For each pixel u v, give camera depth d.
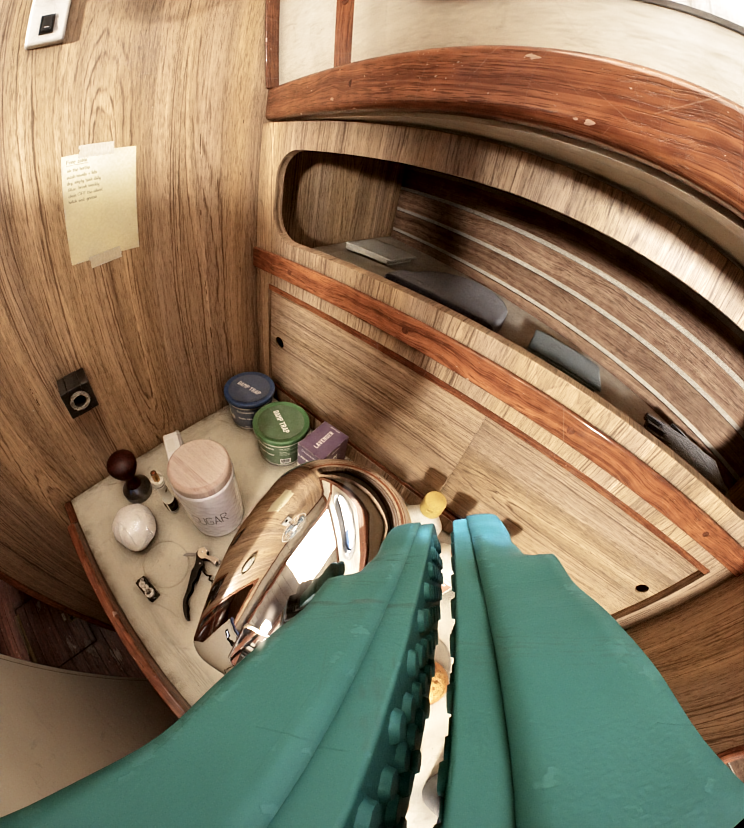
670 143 0.071
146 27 0.147
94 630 0.814
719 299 0.154
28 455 0.346
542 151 0.198
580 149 0.132
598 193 0.194
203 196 0.395
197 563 0.431
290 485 0.142
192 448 0.428
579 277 0.468
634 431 0.265
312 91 0.266
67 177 0.221
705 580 0.230
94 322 0.366
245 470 0.591
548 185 0.220
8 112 0.101
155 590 0.382
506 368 0.345
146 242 0.369
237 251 0.508
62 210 0.242
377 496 0.141
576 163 0.184
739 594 0.165
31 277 0.252
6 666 0.148
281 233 0.481
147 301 0.425
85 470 0.461
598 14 0.053
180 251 0.423
